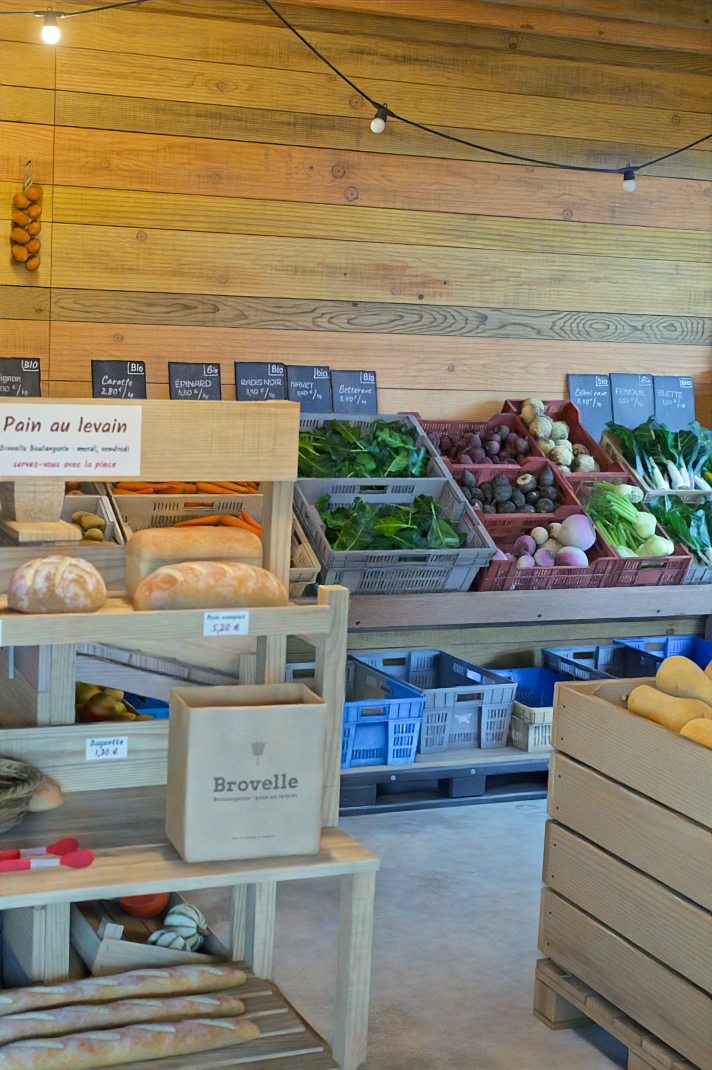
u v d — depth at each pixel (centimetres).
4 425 283.2
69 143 589.3
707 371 710.0
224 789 268.8
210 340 620.6
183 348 617.0
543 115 661.3
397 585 562.3
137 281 606.3
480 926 488.6
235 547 293.0
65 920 312.5
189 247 612.1
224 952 341.5
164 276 610.0
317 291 634.5
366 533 555.2
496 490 611.9
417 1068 397.4
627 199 682.1
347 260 637.5
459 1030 419.0
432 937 478.5
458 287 657.7
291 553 563.7
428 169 645.2
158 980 301.8
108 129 595.1
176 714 273.5
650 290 692.8
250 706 282.9
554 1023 421.1
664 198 688.9
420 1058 402.6
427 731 632.7
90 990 296.5
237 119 612.1
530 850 557.8
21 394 591.8
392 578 559.1
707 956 361.0
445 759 600.4
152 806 296.7
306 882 517.6
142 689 311.8
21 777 287.2
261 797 271.0
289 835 273.7
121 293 604.6
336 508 572.5
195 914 348.3
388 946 470.3
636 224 685.5
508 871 536.4
